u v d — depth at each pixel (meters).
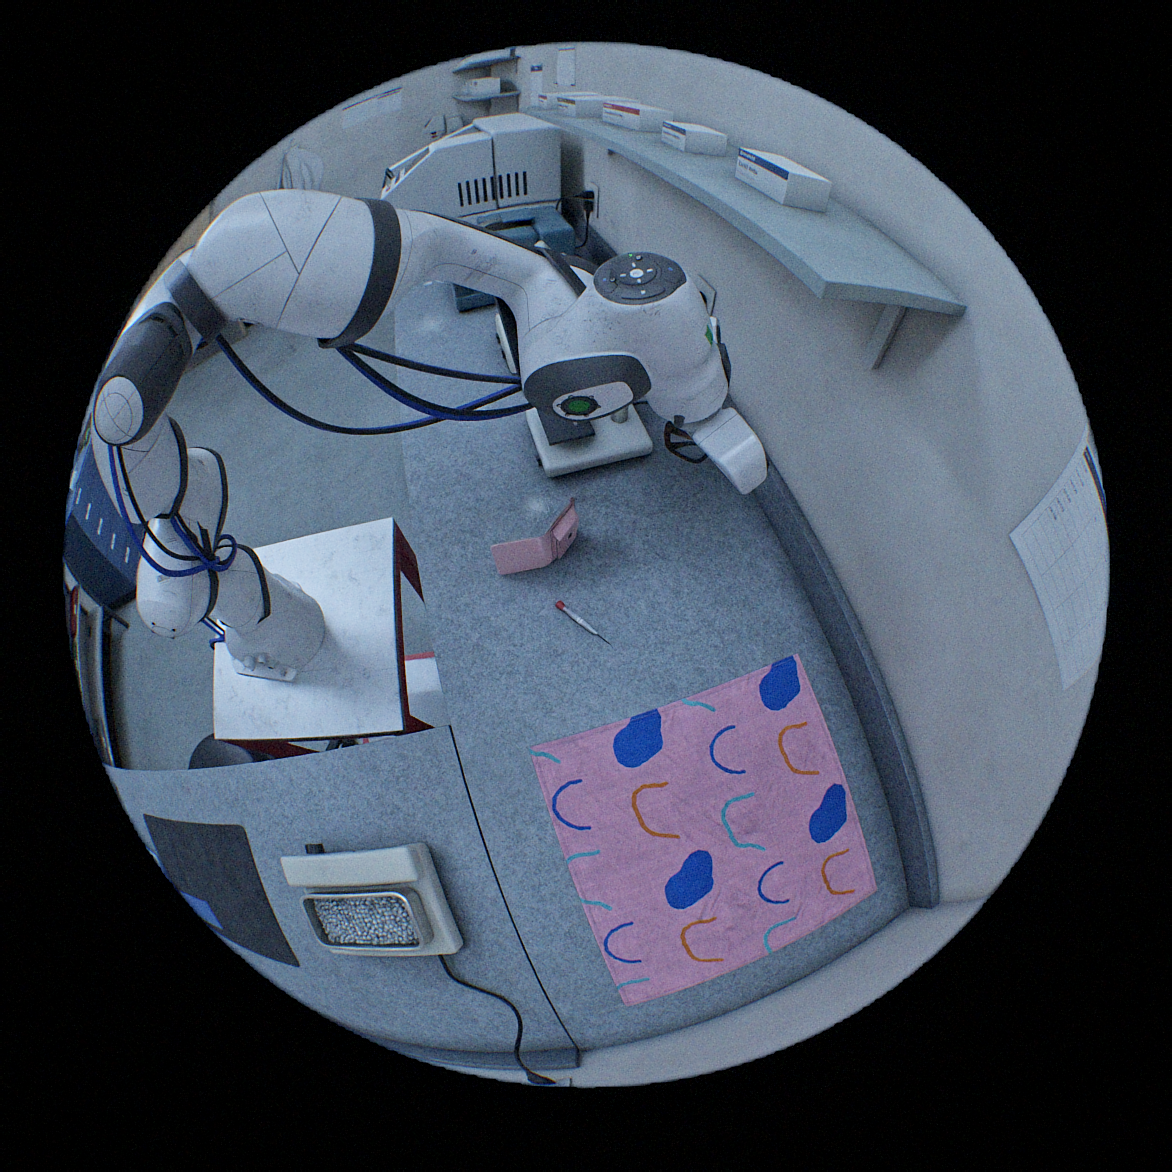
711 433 0.487
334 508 1.901
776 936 0.507
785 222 0.307
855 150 0.286
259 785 0.594
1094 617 0.198
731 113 0.433
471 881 0.559
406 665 1.355
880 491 0.543
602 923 0.533
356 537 0.817
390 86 1.273
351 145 1.764
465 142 0.877
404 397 0.392
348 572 0.785
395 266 0.250
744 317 0.712
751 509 0.837
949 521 0.431
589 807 0.615
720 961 0.494
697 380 0.409
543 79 0.954
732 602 0.757
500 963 0.496
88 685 1.105
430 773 0.631
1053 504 0.261
